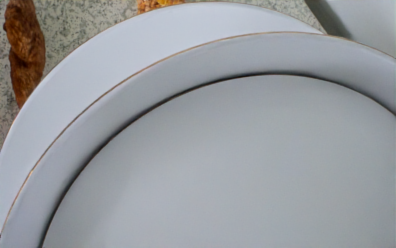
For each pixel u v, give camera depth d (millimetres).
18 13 446
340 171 94
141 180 92
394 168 99
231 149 92
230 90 98
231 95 97
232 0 491
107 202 93
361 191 94
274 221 89
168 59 89
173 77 93
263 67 99
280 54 96
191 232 89
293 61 98
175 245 89
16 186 139
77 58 134
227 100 96
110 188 93
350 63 99
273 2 494
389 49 461
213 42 90
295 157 92
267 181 91
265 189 90
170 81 93
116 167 94
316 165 93
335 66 100
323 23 545
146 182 92
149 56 142
